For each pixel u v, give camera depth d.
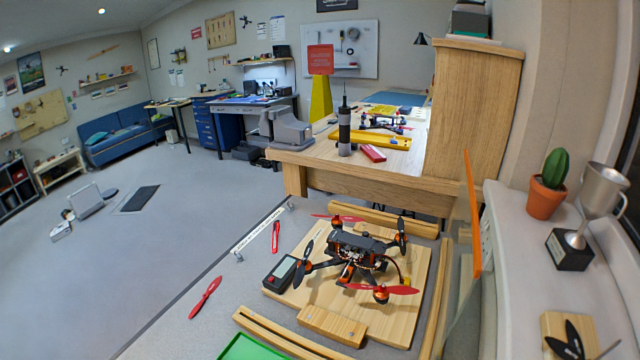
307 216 0.691
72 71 2.523
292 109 2.799
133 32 3.325
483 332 0.327
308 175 0.843
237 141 3.319
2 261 1.058
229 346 0.345
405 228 0.601
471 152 0.514
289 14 2.234
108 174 2.819
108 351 0.804
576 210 0.332
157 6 2.652
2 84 1.398
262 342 0.364
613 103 0.222
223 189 2.337
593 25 0.196
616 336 0.111
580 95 0.270
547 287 0.210
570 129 0.306
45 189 2.446
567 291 0.195
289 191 0.857
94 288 1.152
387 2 1.785
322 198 2.147
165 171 2.787
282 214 0.702
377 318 0.383
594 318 0.147
